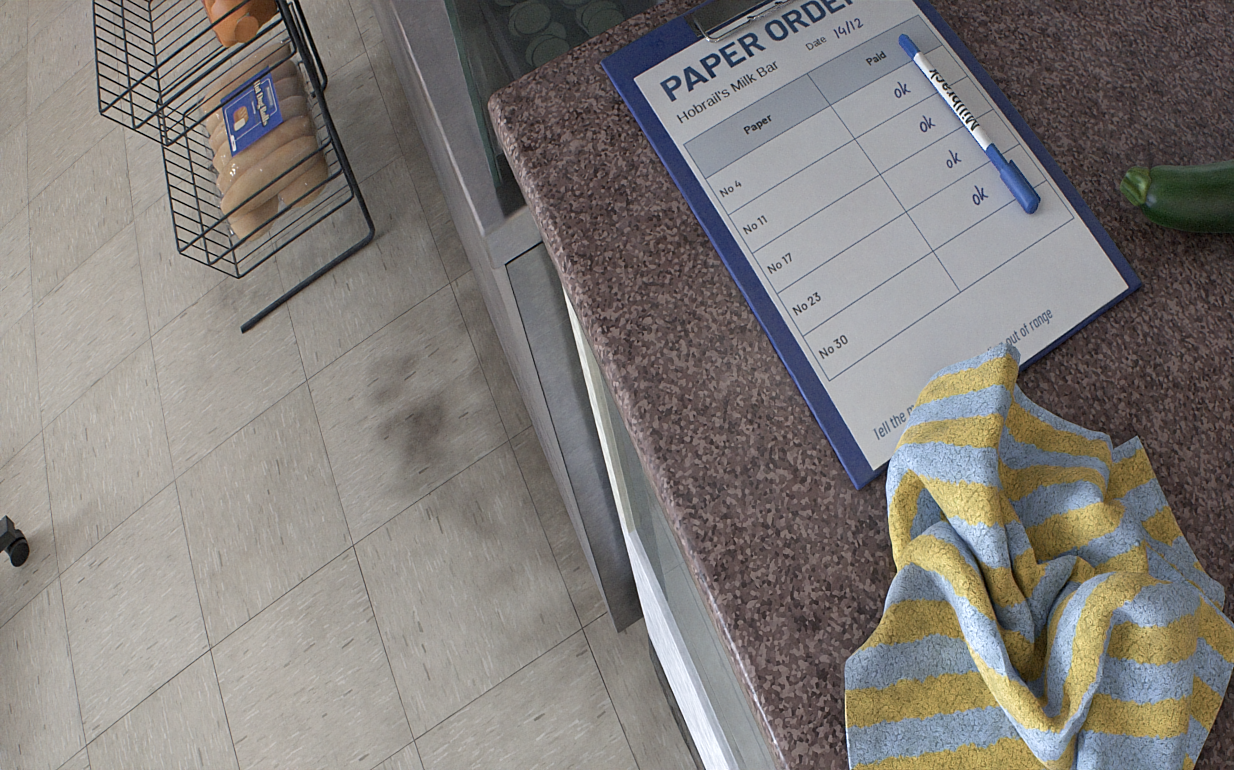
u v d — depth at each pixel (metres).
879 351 0.641
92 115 2.093
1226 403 0.629
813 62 0.711
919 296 0.651
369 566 1.701
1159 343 0.642
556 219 0.688
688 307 0.662
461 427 1.763
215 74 2.077
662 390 0.646
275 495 1.750
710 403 0.642
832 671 0.592
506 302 1.112
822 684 0.591
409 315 1.835
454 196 1.398
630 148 0.702
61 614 1.714
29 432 1.838
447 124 0.900
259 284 1.884
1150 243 0.664
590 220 0.686
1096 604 0.520
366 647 1.662
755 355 0.650
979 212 0.668
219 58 2.093
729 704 1.157
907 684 0.575
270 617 1.686
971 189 0.674
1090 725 0.534
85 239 1.973
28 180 2.058
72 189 2.026
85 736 1.644
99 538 1.753
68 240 1.979
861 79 0.705
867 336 0.645
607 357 0.657
